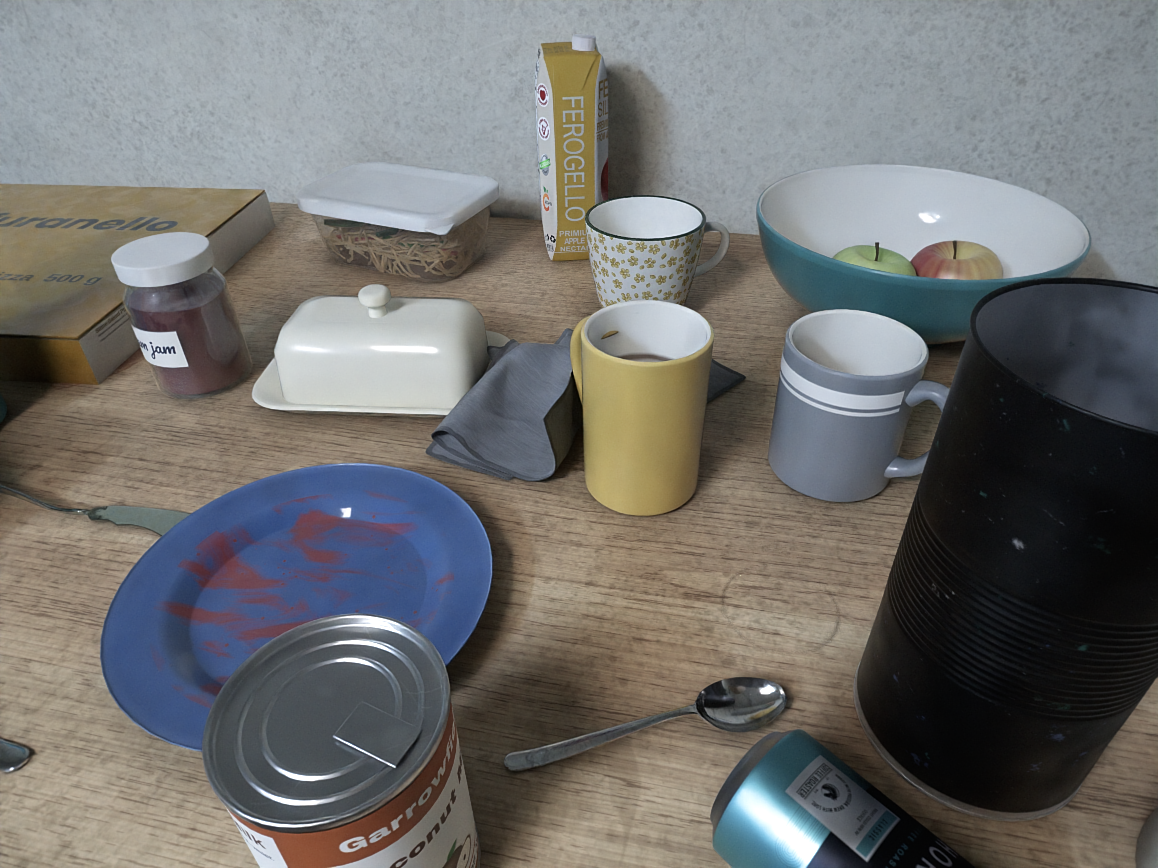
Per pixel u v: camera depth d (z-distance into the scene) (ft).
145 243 1.834
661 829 1.056
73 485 1.670
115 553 1.501
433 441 1.744
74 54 2.919
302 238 2.761
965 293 1.714
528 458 1.700
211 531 1.465
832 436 1.480
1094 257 2.563
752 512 1.565
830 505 1.578
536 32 2.523
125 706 1.152
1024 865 1.011
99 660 1.298
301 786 0.748
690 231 2.019
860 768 1.122
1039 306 0.941
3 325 1.970
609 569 1.446
